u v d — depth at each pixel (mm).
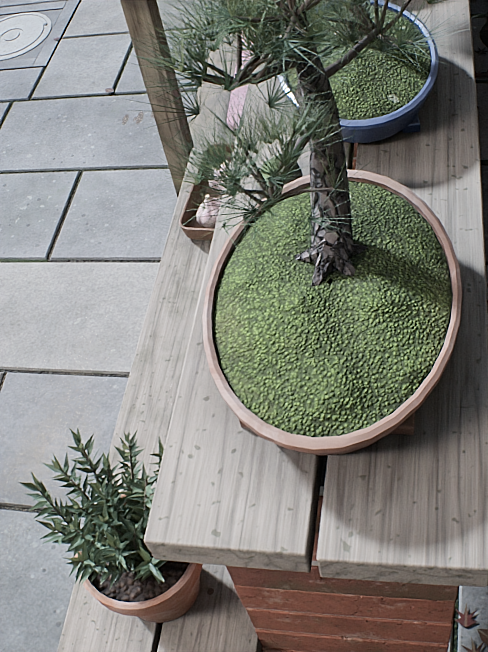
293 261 572
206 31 355
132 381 1092
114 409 1587
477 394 547
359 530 502
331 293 546
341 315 535
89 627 893
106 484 785
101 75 2291
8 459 1553
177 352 1109
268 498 526
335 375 511
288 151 433
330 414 501
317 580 693
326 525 508
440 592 677
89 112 2192
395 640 805
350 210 555
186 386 590
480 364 561
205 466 548
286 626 808
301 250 577
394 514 505
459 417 539
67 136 2143
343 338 526
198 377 593
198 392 585
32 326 1754
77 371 1663
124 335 1697
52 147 2125
